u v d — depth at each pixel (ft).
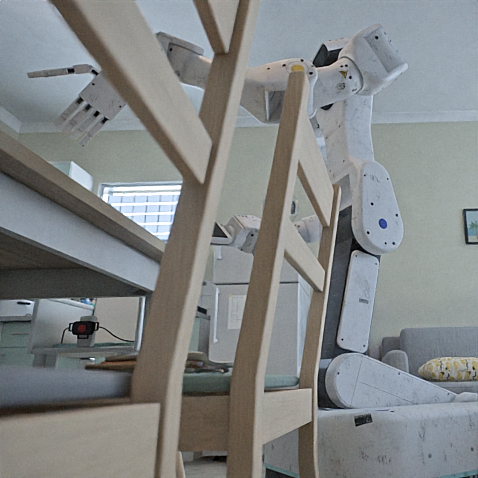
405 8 8.922
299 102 1.999
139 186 12.233
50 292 3.472
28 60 10.096
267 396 1.898
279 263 1.872
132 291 3.420
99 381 1.072
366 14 9.046
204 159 1.333
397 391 3.758
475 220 11.740
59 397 0.929
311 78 3.376
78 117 3.358
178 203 1.337
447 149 12.303
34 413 1.193
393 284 11.349
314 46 9.879
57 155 12.395
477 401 4.090
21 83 10.854
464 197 11.934
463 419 3.394
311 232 4.856
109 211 2.485
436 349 10.063
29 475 0.685
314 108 3.654
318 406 3.831
